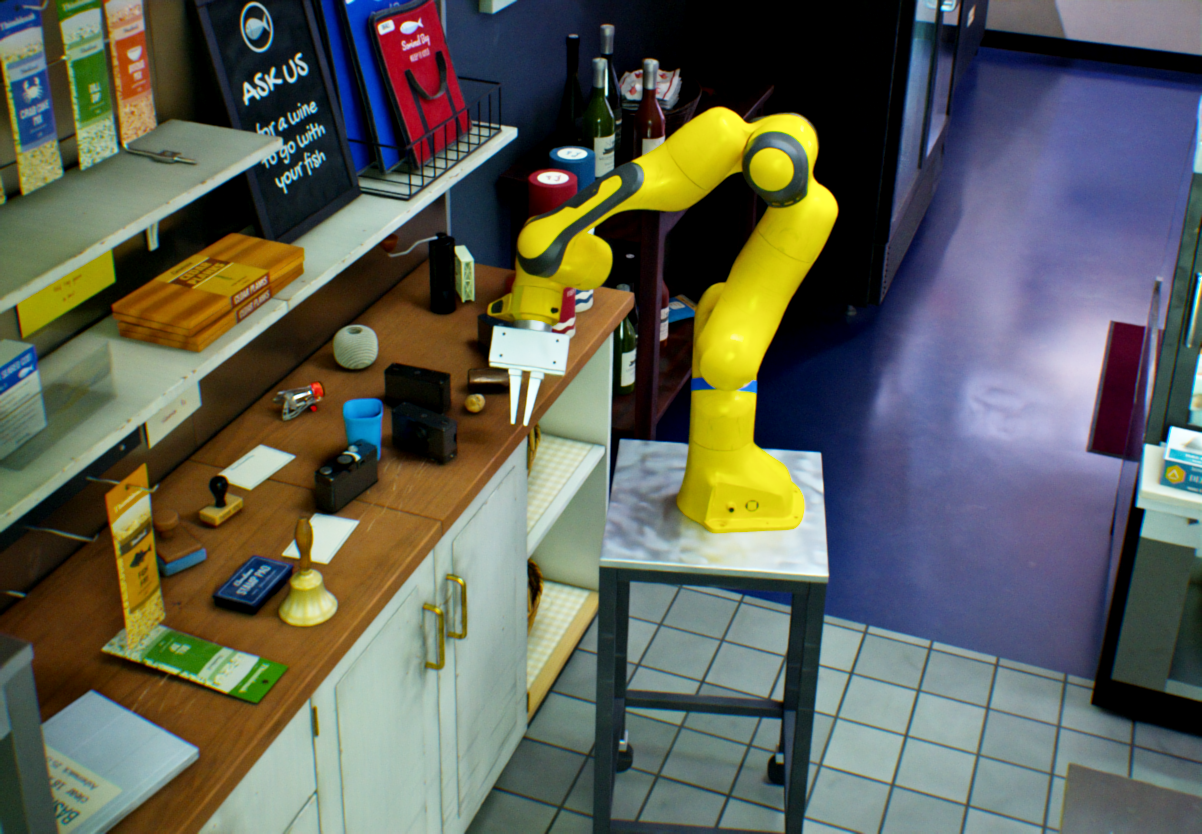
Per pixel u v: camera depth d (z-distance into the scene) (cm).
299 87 254.2
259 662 205.1
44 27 201.6
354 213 262.7
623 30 425.6
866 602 367.3
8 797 138.9
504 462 259.7
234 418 263.6
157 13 224.0
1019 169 643.4
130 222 194.5
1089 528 399.9
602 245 249.9
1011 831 301.9
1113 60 791.7
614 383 389.7
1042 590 374.4
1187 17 771.3
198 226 243.3
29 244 187.3
